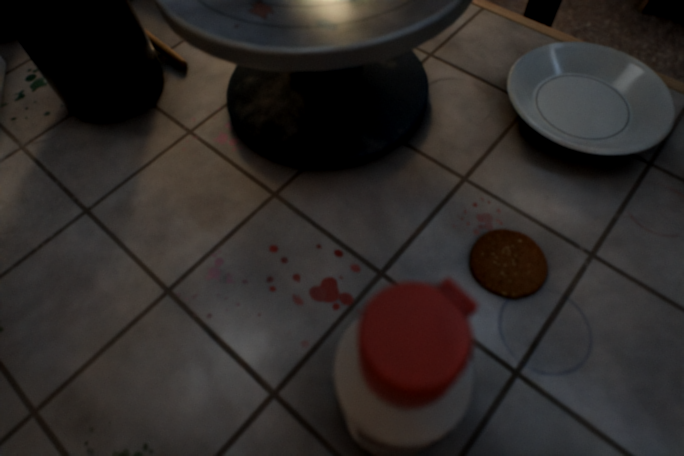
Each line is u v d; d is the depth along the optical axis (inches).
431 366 5.07
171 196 13.03
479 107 14.37
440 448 9.34
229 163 13.58
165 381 10.29
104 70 13.19
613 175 12.78
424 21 9.07
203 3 9.67
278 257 11.85
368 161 13.40
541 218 12.14
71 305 11.36
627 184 12.60
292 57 8.82
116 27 12.80
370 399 6.25
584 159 13.12
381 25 9.01
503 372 10.09
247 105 13.88
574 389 9.83
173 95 15.25
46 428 9.85
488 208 12.37
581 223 12.01
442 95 14.72
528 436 9.39
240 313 11.08
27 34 11.99
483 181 12.85
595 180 12.72
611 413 9.55
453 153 13.43
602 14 72.68
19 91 15.70
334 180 13.08
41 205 13.05
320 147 12.96
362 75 13.68
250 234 12.25
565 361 10.15
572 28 71.11
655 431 9.33
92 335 10.93
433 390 4.99
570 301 10.89
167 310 11.19
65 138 14.42
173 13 9.55
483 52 15.75
